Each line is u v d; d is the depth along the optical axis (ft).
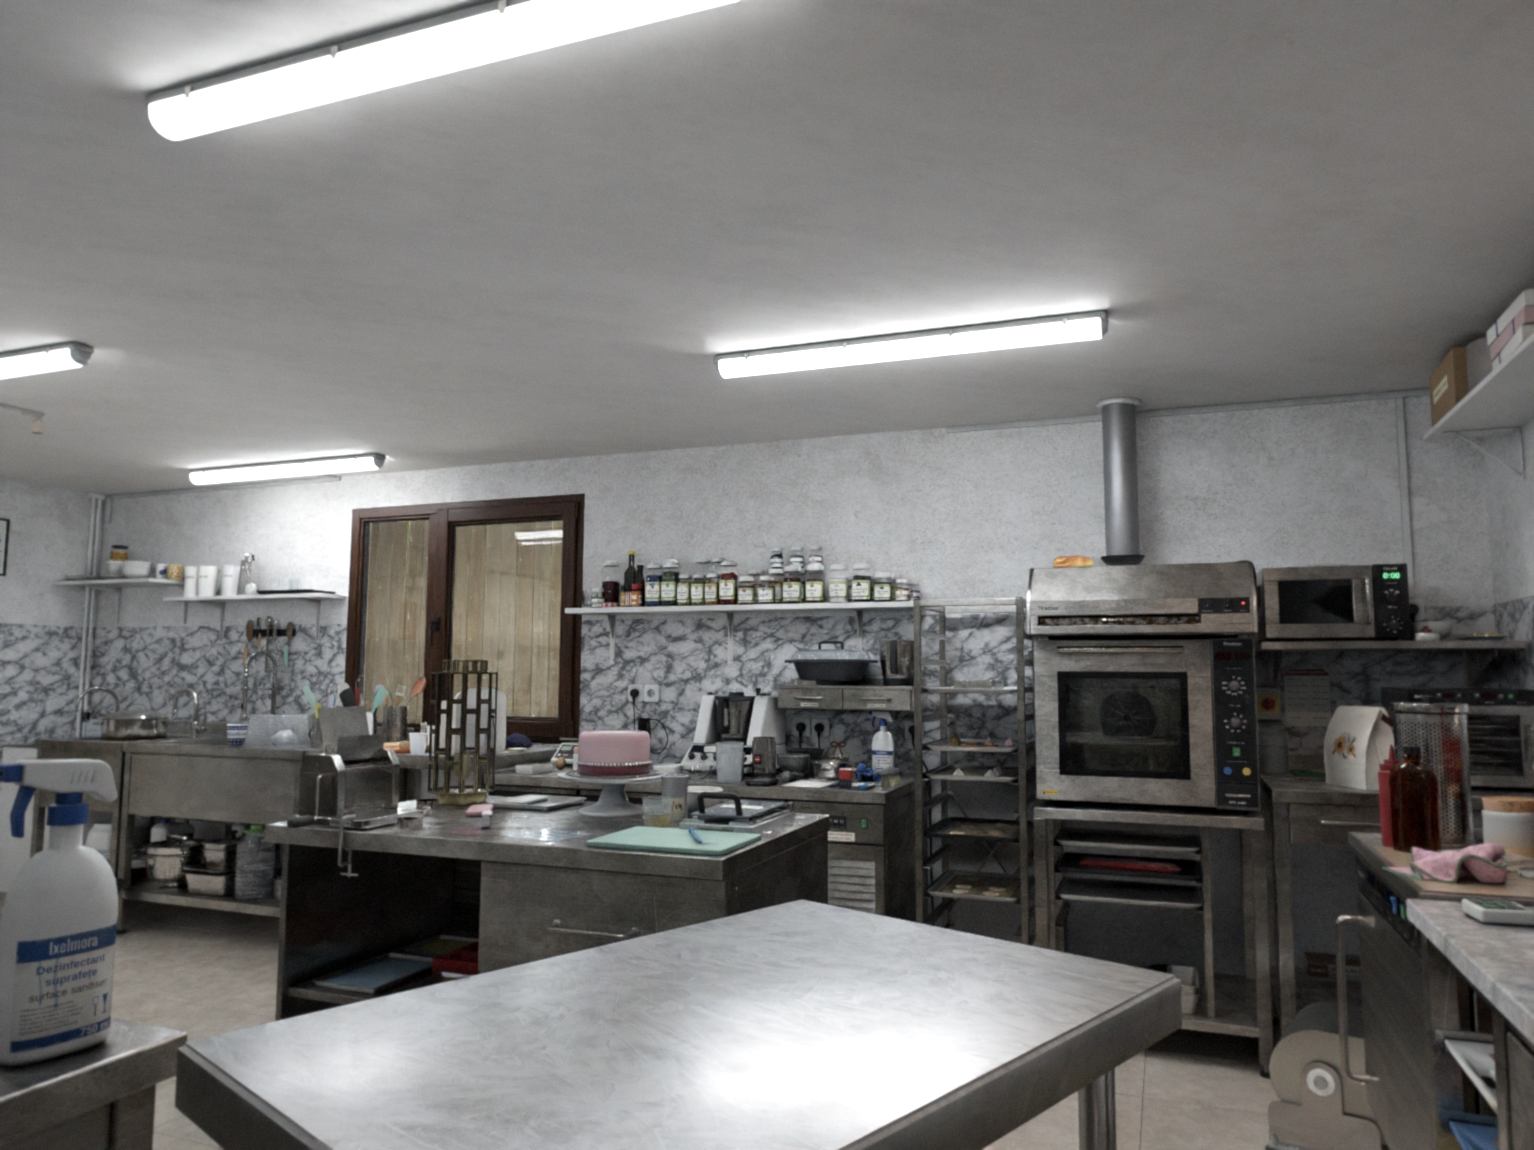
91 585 19.674
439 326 10.452
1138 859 11.897
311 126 6.618
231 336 10.789
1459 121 6.478
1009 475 14.237
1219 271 8.921
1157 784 11.229
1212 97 6.232
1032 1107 3.170
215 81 6.022
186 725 19.173
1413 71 5.945
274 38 5.695
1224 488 13.237
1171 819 11.146
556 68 5.972
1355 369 11.745
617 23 5.187
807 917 4.950
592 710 16.227
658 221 7.996
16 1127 2.829
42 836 17.103
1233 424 13.269
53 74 6.042
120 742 16.591
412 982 8.054
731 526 15.670
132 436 15.428
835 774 13.388
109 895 3.238
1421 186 7.344
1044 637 12.007
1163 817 11.177
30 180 7.357
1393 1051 6.524
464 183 7.386
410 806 8.941
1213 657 11.145
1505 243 8.299
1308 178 7.240
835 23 5.545
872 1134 2.632
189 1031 11.820
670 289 9.415
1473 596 12.151
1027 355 11.305
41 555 19.459
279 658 18.625
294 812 15.108
